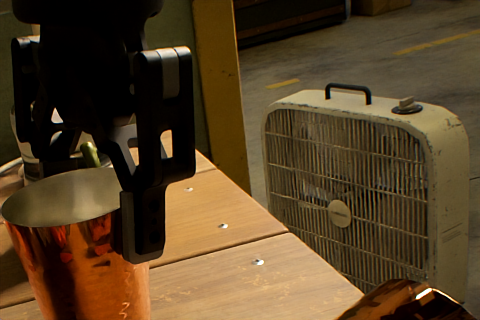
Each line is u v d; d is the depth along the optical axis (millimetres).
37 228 383
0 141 825
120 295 407
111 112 377
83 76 373
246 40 4913
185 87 347
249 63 4599
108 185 447
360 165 1839
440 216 1675
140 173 358
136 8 359
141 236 379
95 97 372
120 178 371
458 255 1748
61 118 415
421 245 1764
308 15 4922
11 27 781
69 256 388
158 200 377
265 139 2036
